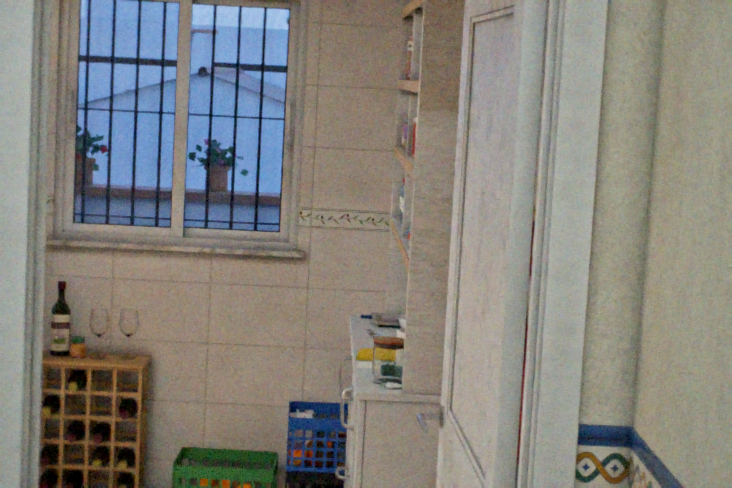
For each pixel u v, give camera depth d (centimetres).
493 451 268.9
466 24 337.3
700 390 211.2
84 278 612.1
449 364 340.3
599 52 247.3
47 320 613.7
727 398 197.1
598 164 250.5
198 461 622.0
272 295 614.8
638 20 248.0
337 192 610.7
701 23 221.3
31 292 251.5
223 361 617.4
